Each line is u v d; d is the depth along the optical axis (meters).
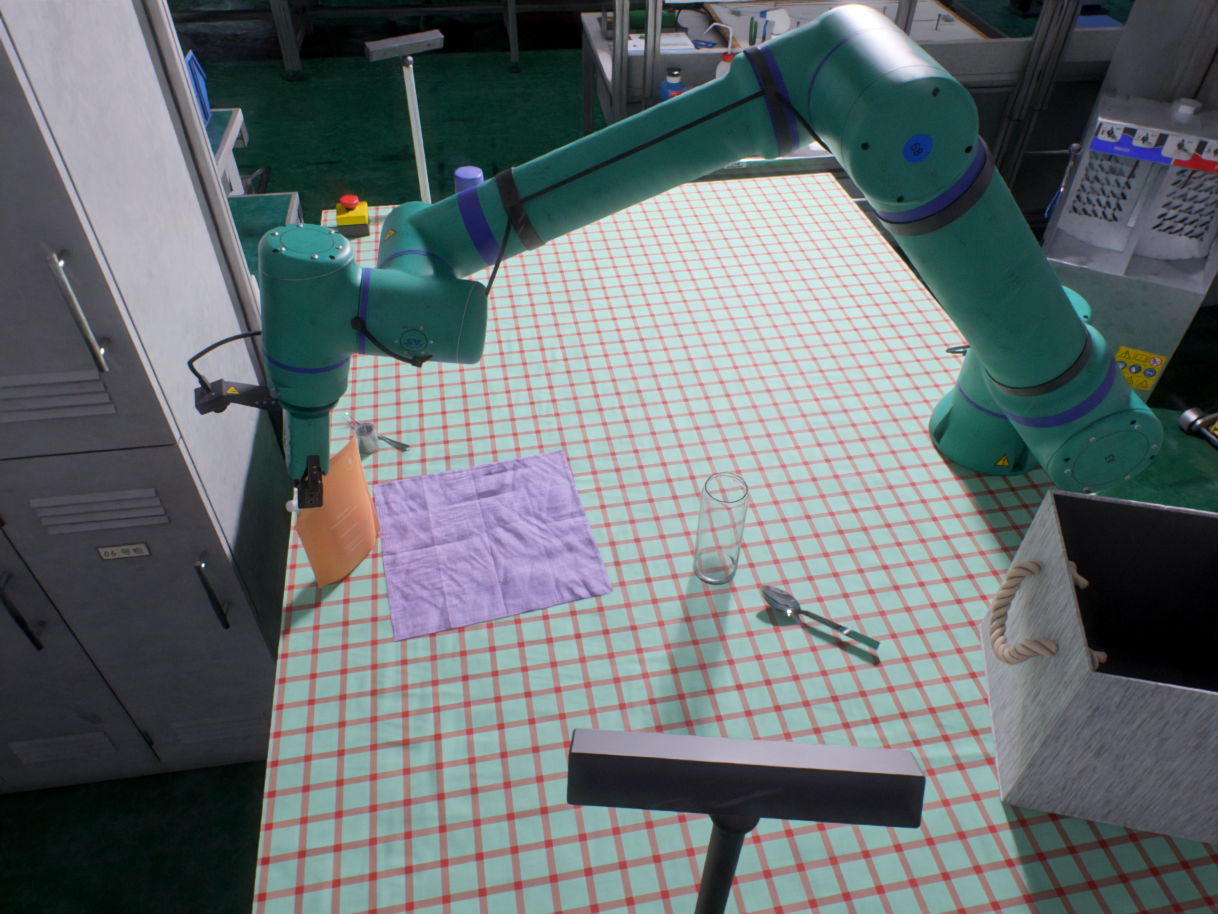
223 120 1.645
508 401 1.606
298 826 1.030
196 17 5.064
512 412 1.584
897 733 1.131
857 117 0.871
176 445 1.276
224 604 1.512
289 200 2.112
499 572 1.312
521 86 4.790
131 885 1.720
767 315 1.825
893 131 0.865
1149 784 0.979
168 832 1.797
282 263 0.916
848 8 0.995
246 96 4.623
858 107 0.873
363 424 1.491
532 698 1.159
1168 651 1.209
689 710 1.150
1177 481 2.605
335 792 1.061
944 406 1.527
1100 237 2.800
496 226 1.069
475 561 1.327
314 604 1.264
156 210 1.270
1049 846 1.028
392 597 1.275
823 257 2.000
